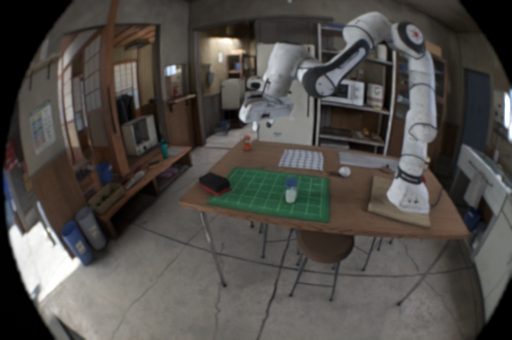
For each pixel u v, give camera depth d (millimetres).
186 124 2902
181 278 1182
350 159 1080
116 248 1322
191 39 2359
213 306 1022
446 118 1896
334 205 737
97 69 1255
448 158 2122
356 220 657
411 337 637
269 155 1130
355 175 929
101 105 1458
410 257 1212
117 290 973
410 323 734
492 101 807
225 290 1132
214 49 3150
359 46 423
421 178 619
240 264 1321
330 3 1683
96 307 770
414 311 801
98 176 1613
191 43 2395
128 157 2293
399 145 2040
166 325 848
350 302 1003
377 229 608
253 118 617
